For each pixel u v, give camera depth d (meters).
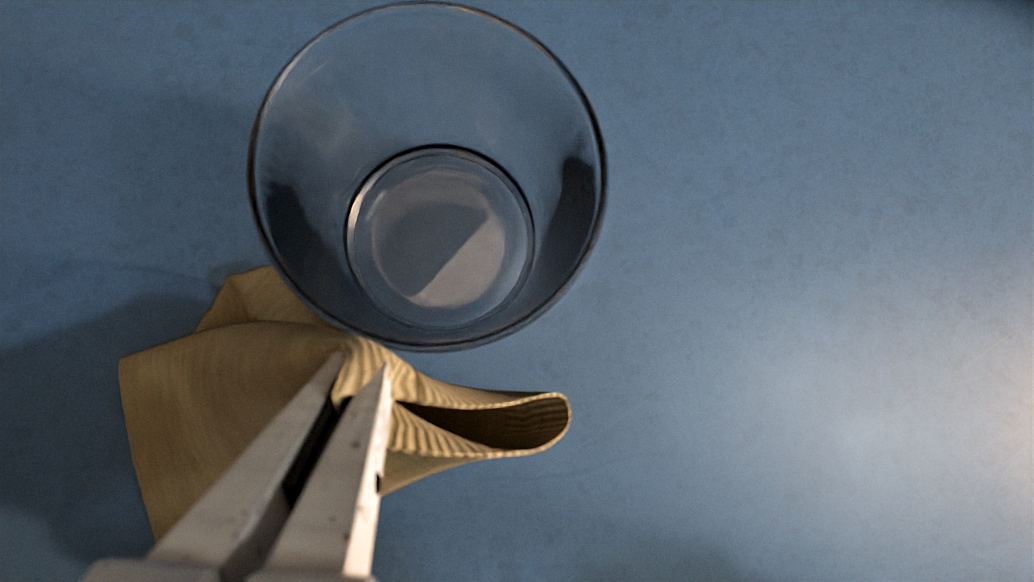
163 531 0.197
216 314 0.213
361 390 0.102
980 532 0.235
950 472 0.236
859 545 0.230
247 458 0.088
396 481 0.160
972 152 0.250
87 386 0.209
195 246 0.217
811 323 0.236
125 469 0.208
